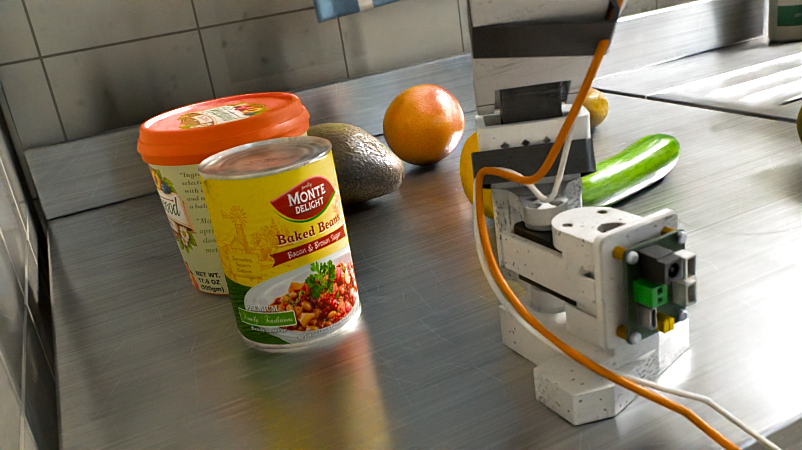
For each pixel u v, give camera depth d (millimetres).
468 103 890
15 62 690
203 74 765
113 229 667
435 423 331
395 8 836
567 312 341
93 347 451
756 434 283
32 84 700
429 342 398
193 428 354
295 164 393
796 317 368
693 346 358
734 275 418
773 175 553
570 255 321
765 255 435
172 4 735
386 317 432
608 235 295
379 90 836
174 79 754
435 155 684
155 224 662
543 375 326
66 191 723
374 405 350
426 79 858
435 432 325
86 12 704
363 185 604
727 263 433
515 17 286
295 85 810
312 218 396
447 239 530
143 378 407
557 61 323
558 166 355
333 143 595
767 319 370
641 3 981
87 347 452
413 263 499
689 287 308
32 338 466
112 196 743
